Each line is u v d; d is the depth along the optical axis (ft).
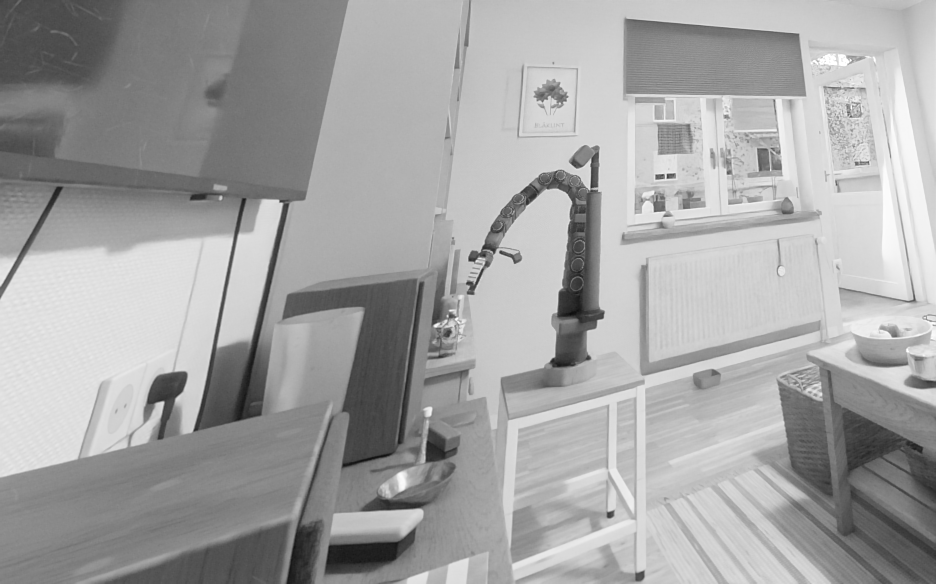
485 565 2.043
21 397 1.640
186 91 1.880
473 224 8.760
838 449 5.137
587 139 10.152
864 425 5.883
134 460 0.968
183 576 0.675
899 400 4.366
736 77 12.171
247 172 2.496
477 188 8.968
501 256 8.797
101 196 1.903
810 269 11.174
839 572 4.451
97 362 1.986
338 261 3.898
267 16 2.519
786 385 6.307
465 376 4.055
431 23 4.771
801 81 13.052
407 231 4.161
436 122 4.519
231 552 0.703
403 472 2.734
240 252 3.204
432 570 2.039
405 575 2.058
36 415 1.711
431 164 4.395
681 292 9.713
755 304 10.315
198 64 1.941
